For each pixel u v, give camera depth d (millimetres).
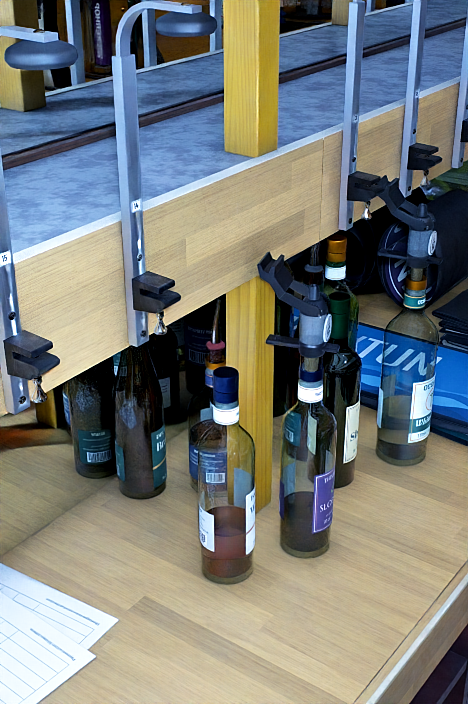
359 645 1160
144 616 1207
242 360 1284
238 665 1133
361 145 1313
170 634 1179
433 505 1408
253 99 1116
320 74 1581
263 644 1163
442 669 1484
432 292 2070
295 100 1416
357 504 1411
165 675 1120
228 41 1107
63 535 1352
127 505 1413
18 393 885
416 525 1367
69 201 1010
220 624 1194
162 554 1313
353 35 1200
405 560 1299
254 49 1090
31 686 1103
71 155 1164
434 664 1241
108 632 1182
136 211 950
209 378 1367
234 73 1119
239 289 1240
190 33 808
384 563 1294
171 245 1031
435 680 1464
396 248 2008
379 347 1801
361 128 1300
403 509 1400
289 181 1189
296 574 1275
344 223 1313
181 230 1039
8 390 880
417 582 1260
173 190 1035
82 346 959
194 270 1078
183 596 1239
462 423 1560
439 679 1466
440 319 1968
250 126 1133
